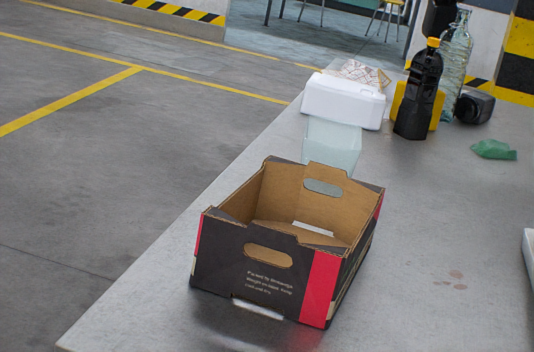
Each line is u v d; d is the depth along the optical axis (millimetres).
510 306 1195
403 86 2040
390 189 1585
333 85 1967
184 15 6878
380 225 1400
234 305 1046
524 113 2503
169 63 5822
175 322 979
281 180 1290
